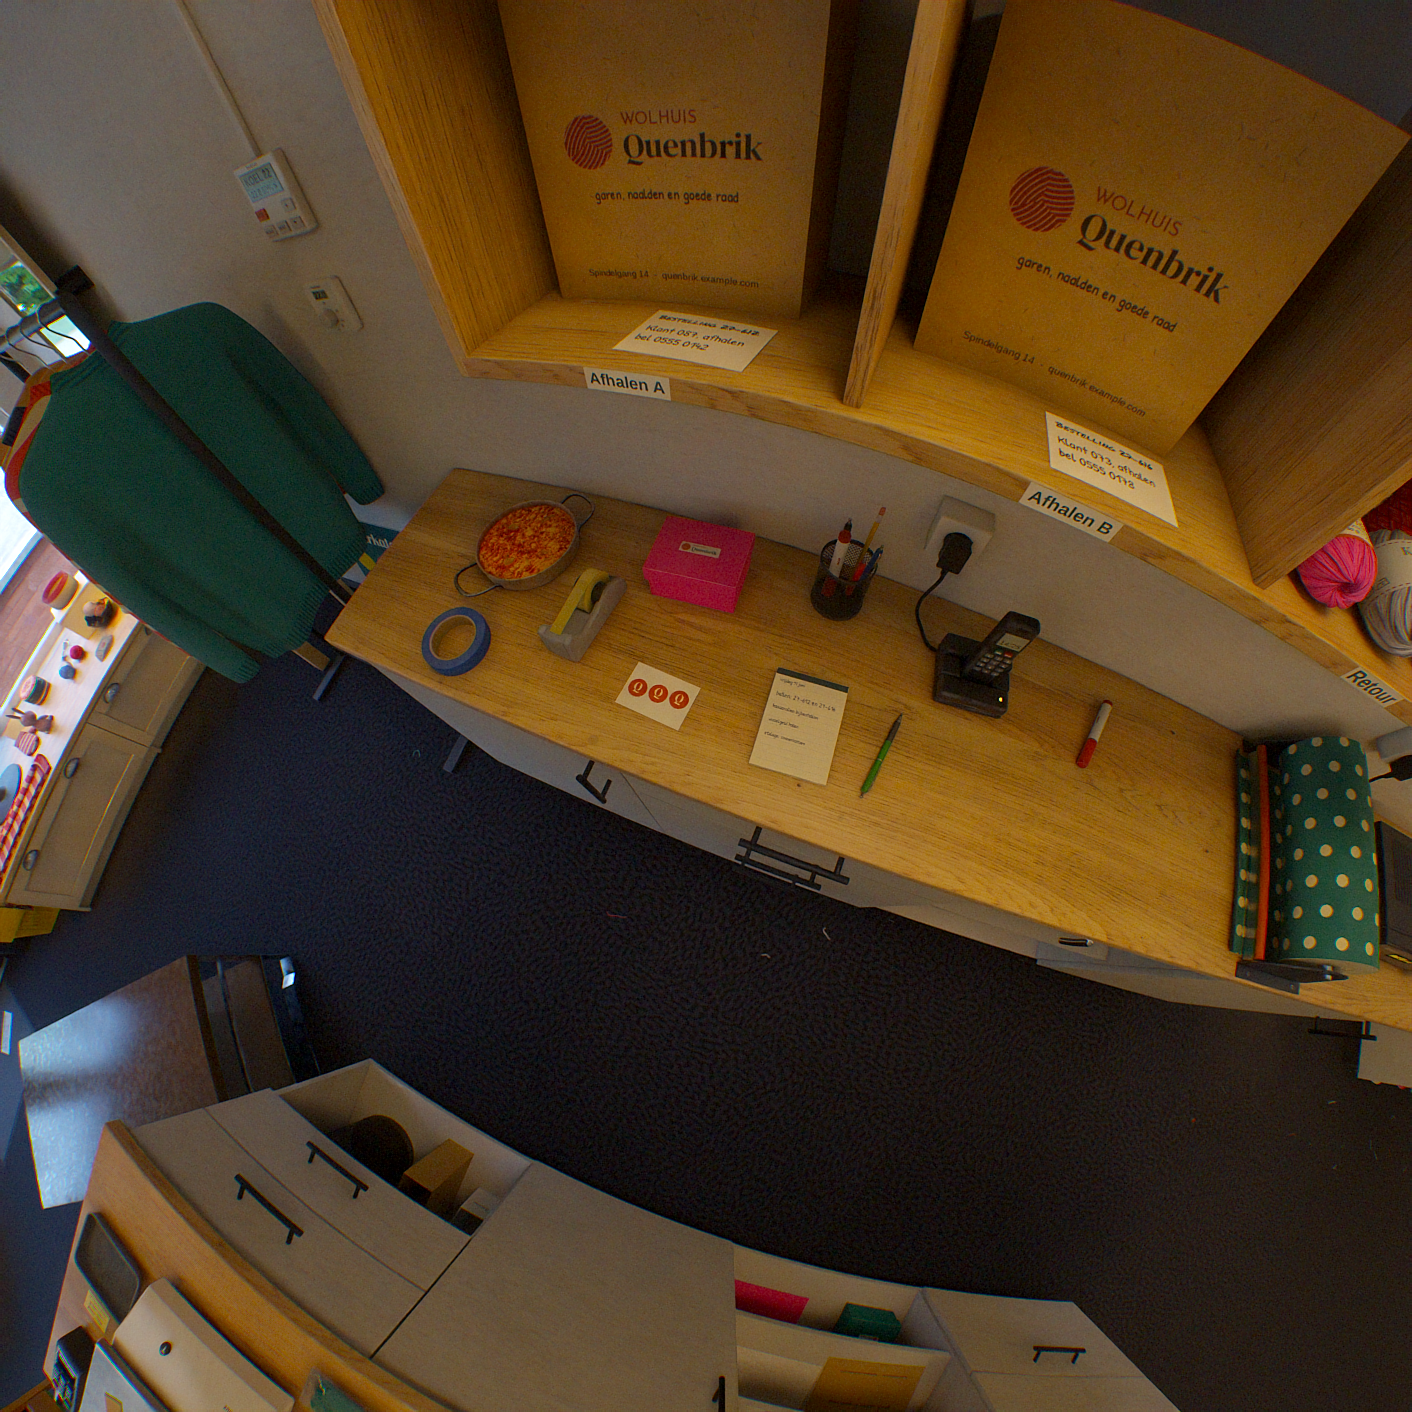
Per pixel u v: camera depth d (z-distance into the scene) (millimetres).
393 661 718
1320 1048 1070
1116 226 171
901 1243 1017
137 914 1340
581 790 1247
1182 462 277
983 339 279
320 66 226
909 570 728
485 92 188
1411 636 182
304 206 381
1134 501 254
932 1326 751
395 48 127
